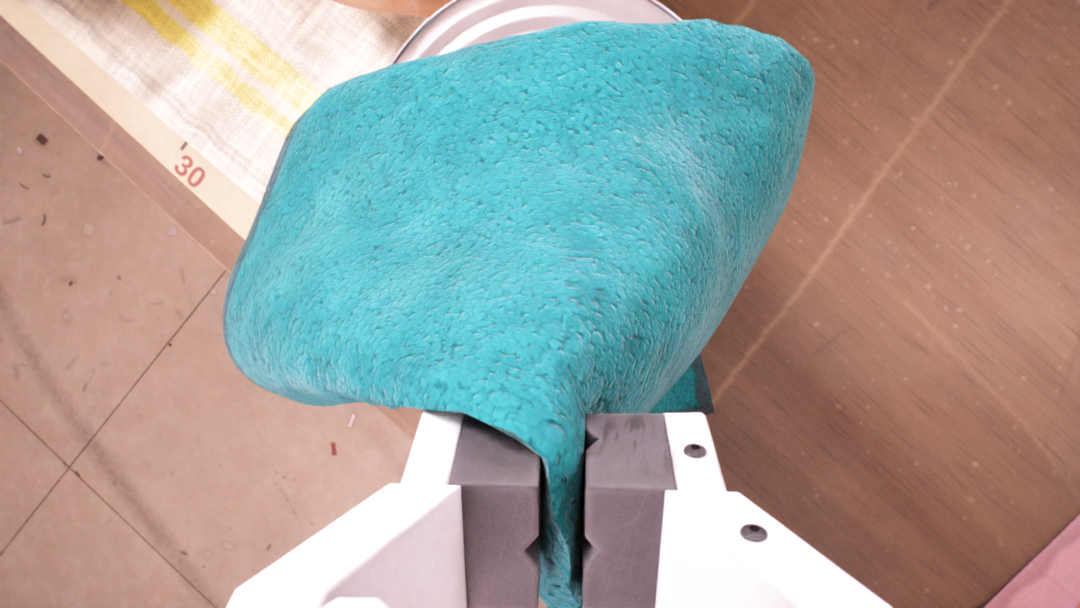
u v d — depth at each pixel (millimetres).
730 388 257
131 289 1149
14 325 1177
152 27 274
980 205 243
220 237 276
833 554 256
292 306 128
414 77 145
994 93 241
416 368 97
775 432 256
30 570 1200
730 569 74
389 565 75
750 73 146
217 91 272
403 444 1109
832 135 248
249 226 274
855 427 252
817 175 249
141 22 274
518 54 139
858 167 247
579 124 130
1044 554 246
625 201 120
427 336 101
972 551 250
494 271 108
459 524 85
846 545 255
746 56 147
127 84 276
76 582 1191
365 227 132
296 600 67
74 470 1179
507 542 87
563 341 96
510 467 86
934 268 246
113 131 279
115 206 1144
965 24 240
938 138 244
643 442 90
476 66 140
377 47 264
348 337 111
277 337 128
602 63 137
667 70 139
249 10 269
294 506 1136
